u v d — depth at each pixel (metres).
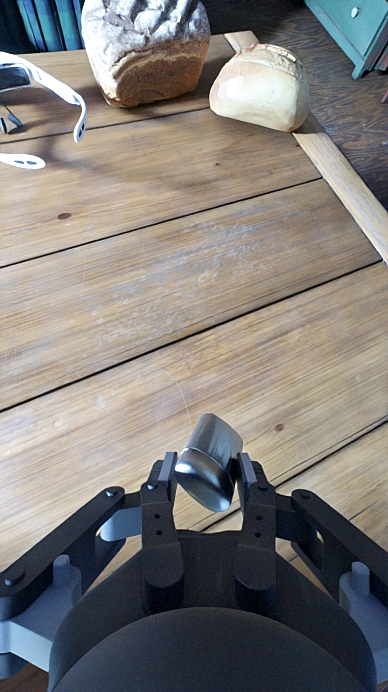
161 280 0.354
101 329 0.324
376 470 0.312
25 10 0.970
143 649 0.051
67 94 0.385
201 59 0.429
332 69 1.874
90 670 0.052
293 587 0.090
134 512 0.135
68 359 0.308
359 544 0.106
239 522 0.278
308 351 0.349
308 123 0.490
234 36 0.542
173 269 0.361
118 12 0.360
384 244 0.422
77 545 0.108
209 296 0.355
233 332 0.344
